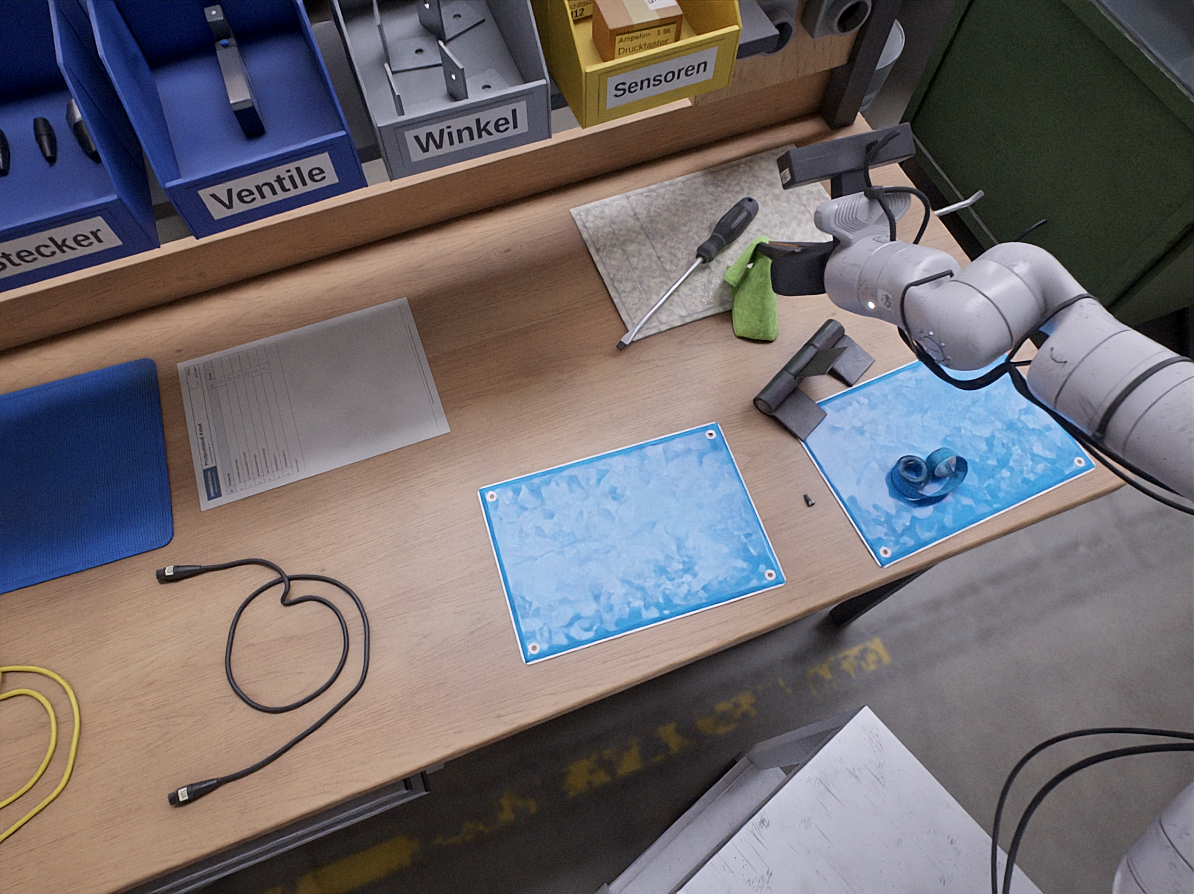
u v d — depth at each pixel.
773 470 0.899
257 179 0.615
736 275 0.931
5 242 0.582
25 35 0.673
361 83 0.605
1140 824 1.528
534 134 0.680
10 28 0.664
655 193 1.074
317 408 0.935
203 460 0.906
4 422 0.926
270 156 0.603
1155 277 1.617
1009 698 1.631
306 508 0.881
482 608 0.831
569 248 1.039
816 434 0.916
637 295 1.000
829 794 0.878
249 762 0.766
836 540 0.862
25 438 0.917
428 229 1.053
